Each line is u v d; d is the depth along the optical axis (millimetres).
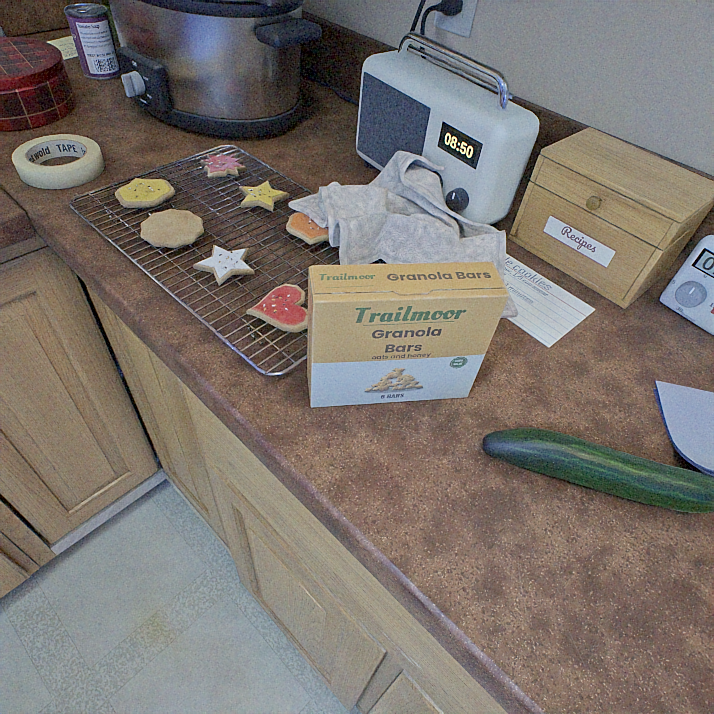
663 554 401
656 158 591
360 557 406
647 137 667
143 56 743
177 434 893
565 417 484
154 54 727
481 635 351
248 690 1077
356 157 795
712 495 401
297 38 685
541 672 339
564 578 382
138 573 1214
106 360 915
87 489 1082
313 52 971
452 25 770
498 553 390
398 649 506
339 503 407
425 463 438
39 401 860
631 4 608
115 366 942
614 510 423
